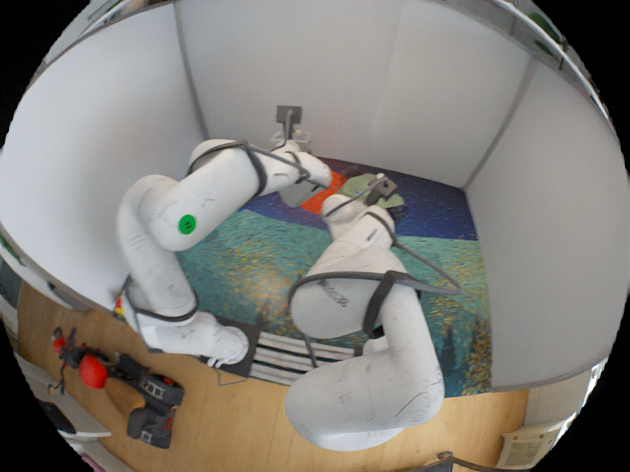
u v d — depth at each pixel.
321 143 1.161
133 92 0.595
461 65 0.631
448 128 0.902
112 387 0.736
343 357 0.659
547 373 0.338
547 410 0.641
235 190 0.287
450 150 0.999
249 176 0.299
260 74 0.870
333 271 0.240
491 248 0.861
